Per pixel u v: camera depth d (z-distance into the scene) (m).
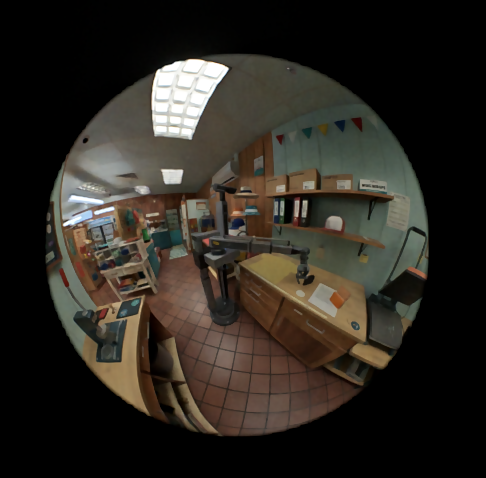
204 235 0.909
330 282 0.662
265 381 0.454
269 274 0.880
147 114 0.323
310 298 0.558
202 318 1.190
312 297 0.562
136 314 0.410
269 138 0.936
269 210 1.332
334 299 0.459
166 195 3.838
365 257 0.494
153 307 1.232
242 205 1.811
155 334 0.661
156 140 0.779
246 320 1.173
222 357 0.714
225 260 0.889
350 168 0.431
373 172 0.278
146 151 0.910
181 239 4.586
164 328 0.717
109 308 0.358
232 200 2.053
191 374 0.500
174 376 0.401
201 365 0.609
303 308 0.512
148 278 1.403
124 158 0.794
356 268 0.570
